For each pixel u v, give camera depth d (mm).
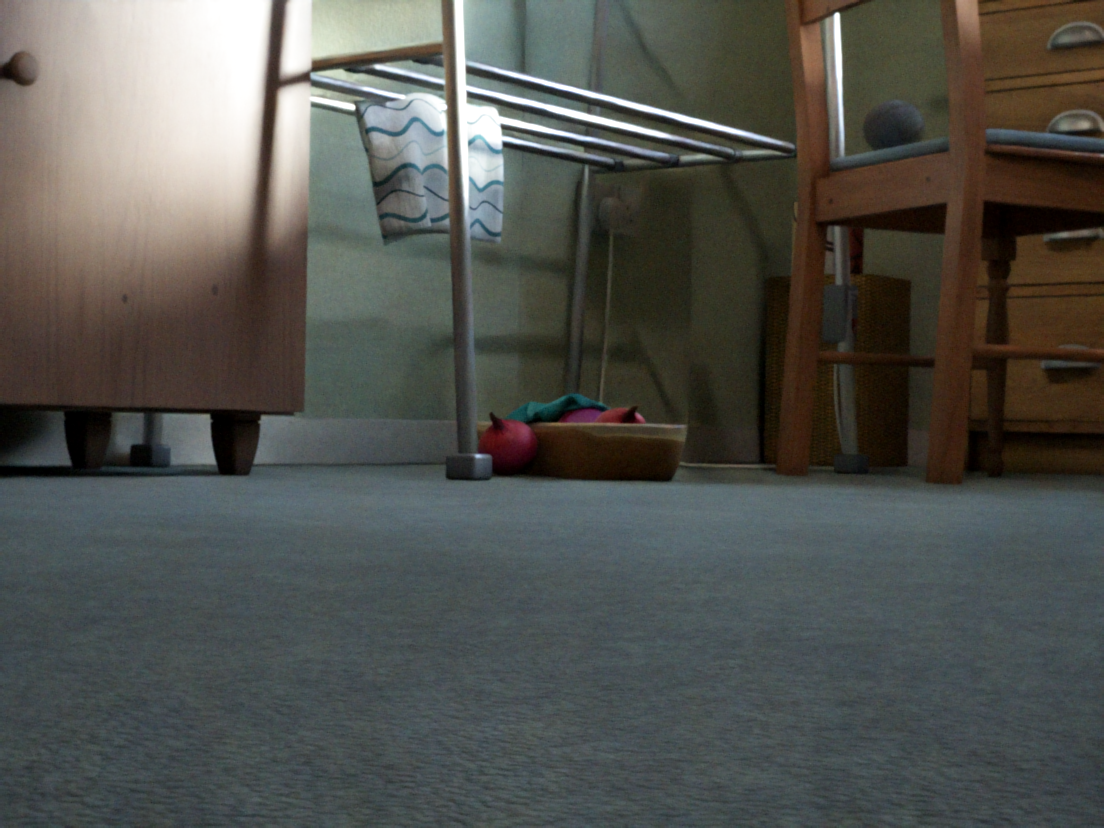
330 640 536
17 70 1844
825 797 319
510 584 739
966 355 2407
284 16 2167
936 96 3770
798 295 2699
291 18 2176
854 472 2892
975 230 2413
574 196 3331
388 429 2928
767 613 641
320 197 2824
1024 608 679
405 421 2960
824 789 326
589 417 2402
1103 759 362
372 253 2916
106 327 1968
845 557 939
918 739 382
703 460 3649
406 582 739
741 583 765
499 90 3159
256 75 2133
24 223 1885
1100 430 3171
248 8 2123
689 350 3632
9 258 1871
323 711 403
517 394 3208
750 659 510
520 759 350
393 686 444
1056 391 3217
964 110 2403
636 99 3479
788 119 3920
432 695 430
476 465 2155
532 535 1079
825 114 2707
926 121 3783
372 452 2900
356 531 1086
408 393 2987
